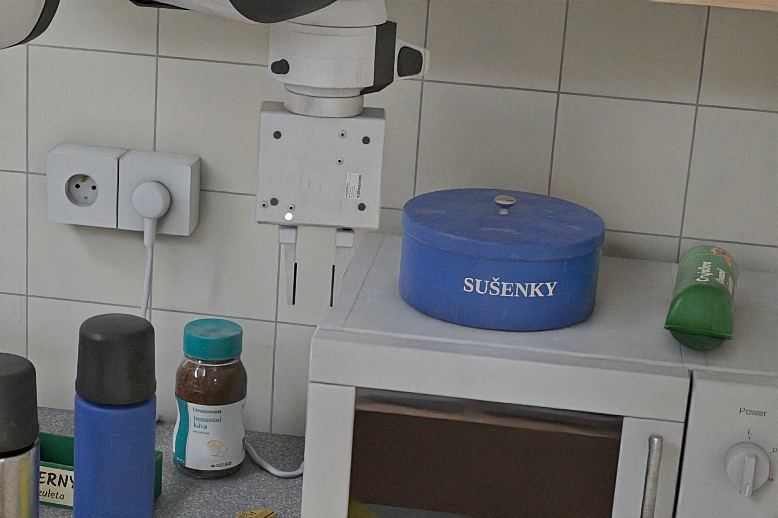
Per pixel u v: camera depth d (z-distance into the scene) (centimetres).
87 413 152.2
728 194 182.0
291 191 127.4
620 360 151.7
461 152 184.5
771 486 150.0
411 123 184.2
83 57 186.8
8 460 140.4
